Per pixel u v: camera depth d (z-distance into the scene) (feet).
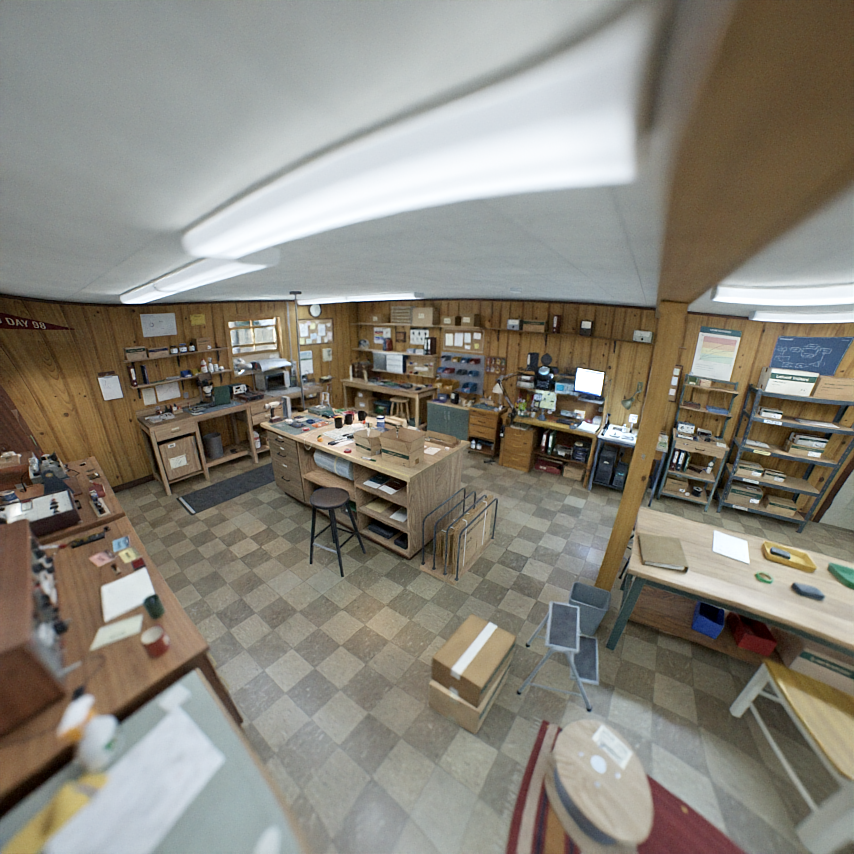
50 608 3.834
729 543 6.071
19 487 7.010
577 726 4.317
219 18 0.895
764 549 5.774
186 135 1.366
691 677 5.629
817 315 7.337
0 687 2.825
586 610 6.633
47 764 2.774
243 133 1.360
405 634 6.944
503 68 1.002
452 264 5.819
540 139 1.101
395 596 8.019
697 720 4.918
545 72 0.950
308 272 6.641
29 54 1.134
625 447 14.358
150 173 1.698
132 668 3.387
